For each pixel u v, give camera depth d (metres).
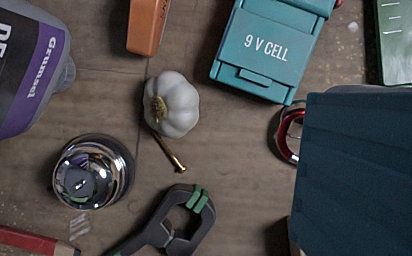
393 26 0.234
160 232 0.253
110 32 0.253
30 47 0.163
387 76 0.237
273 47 0.221
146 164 0.266
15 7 0.149
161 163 0.265
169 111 0.222
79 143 0.246
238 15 0.219
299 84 0.254
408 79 0.237
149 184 0.268
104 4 0.251
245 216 0.269
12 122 0.183
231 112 0.258
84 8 0.252
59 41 0.190
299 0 0.217
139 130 0.262
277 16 0.223
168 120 0.224
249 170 0.264
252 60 0.223
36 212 0.274
